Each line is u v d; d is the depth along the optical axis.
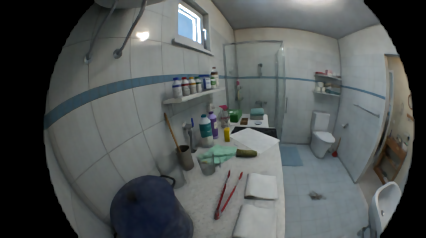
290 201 1.115
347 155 1.293
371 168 0.895
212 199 0.432
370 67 0.501
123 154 0.318
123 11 0.127
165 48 0.464
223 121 1.114
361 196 0.629
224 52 1.296
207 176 0.566
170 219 0.183
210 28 0.893
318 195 1.053
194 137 0.854
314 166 1.574
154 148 0.489
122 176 0.298
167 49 0.480
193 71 0.763
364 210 0.404
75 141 0.109
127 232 0.107
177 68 0.597
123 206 0.165
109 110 0.253
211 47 0.984
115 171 0.270
